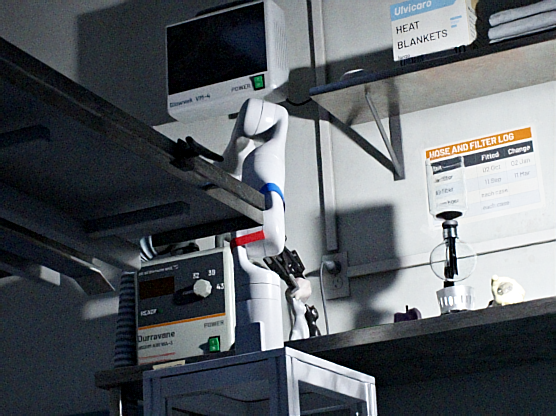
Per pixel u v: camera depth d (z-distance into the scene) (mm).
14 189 2012
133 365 3558
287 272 3511
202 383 2757
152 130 1906
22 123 1862
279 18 3827
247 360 2718
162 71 4097
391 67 3778
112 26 4219
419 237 3620
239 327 2907
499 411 3412
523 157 3549
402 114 3729
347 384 2877
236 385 2725
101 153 1977
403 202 3664
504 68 3479
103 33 4227
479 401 3440
